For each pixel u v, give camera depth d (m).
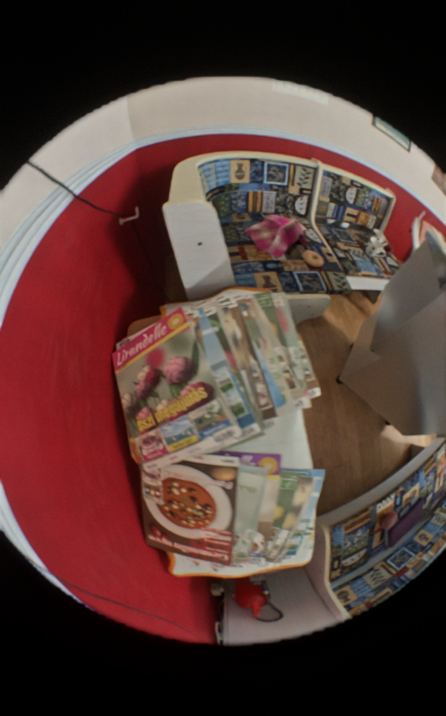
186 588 0.279
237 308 0.426
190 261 0.426
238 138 0.459
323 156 0.519
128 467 0.369
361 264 0.731
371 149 0.322
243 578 0.473
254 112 0.281
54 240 0.180
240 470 0.329
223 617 0.250
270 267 0.686
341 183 0.583
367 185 0.550
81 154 0.124
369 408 0.965
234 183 0.629
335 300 1.185
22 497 0.069
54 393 0.201
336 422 0.947
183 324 0.396
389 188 0.582
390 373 0.558
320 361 1.052
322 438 0.923
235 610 0.288
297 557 0.286
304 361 0.441
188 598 0.238
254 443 0.392
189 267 0.445
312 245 0.745
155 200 0.767
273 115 0.290
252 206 0.759
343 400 0.984
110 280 0.426
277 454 0.337
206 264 0.448
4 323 0.105
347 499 0.795
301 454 0.382
